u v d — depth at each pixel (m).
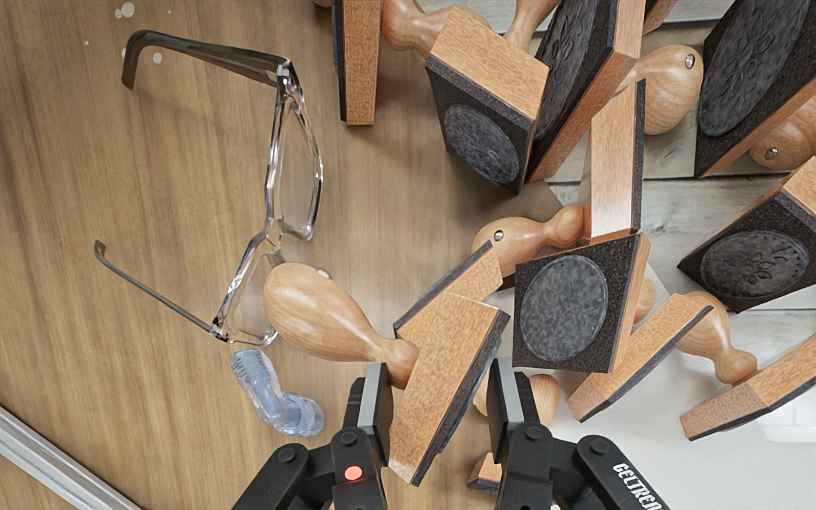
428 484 0.248
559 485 0.095
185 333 0.230
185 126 0.201
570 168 0.196
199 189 0.209
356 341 0.116
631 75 0.162
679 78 0.161
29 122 0.204
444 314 0.091
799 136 0.167
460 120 0.157
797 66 0.143
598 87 0.146
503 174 0.183
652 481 0.239
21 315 0.233
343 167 0.202
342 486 0.077
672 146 0.191
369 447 0.089
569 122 0.161
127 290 0.225
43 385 0.245
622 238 0.131
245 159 0.203
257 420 0.243
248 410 0.241
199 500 0.261
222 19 0.188
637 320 0.194
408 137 0.197
